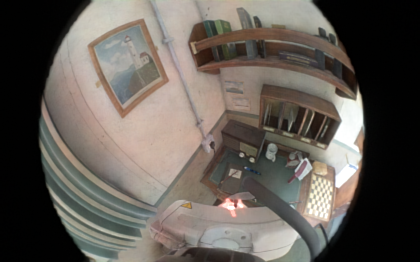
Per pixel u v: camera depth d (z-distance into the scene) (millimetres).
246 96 597
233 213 109
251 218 89
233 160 743
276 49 283
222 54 400
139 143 322
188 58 399
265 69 402
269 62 235
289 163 490
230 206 153
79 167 69
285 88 374
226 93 681
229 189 594
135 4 111
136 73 246
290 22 133
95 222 69
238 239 62
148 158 363
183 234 75
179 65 353
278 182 490
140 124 312
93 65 118
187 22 317
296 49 206
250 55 289
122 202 140
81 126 137
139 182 339
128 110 254
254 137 583
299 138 356
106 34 103
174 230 80
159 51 286
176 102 417
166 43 293
